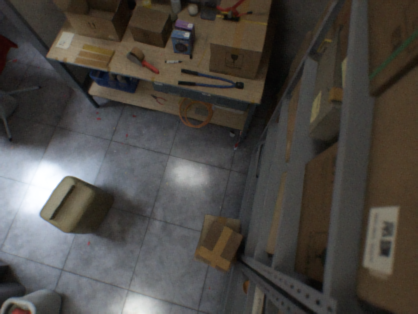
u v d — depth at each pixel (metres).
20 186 2.343
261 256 1.138
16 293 1.964
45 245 2.188
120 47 1.839
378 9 0.572
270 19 1.913
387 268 0.375
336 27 1.087
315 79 1.017
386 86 0.513
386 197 0.422
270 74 2.547
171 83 1.747
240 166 2.398
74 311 2.038
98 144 2.466
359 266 0.444
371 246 0.425
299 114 0.971
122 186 2.343
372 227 0.436
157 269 2.133
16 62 2.753
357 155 0.513
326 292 0.451
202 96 1.824
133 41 1.854
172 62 1.783
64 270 2.129
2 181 2.357
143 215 2.265
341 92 0.754
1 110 2.281
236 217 2.260
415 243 0.339
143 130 2.508
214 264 1.340
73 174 2.377
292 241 0.834
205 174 2.376
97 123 2.532
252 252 1.470
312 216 0.750
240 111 2.311
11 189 2.335
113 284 2.098
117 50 1.831
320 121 0.797
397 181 0.406
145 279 2.109
